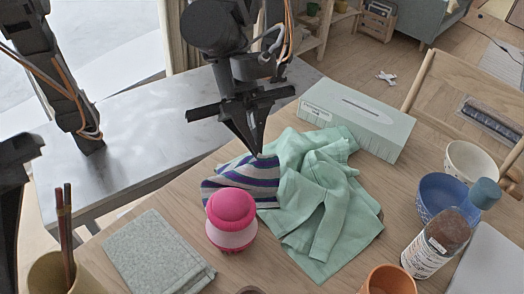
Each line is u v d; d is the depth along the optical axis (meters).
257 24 1.514
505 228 0.483
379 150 0.571
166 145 0.665
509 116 0.726
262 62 0.328
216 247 0.450
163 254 0.416
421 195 0.490
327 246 0.440
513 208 0.514
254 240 0.460
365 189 0.530
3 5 0.306
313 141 0.581
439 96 2.065
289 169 0.481
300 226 0.465
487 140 1.777
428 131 1.781
